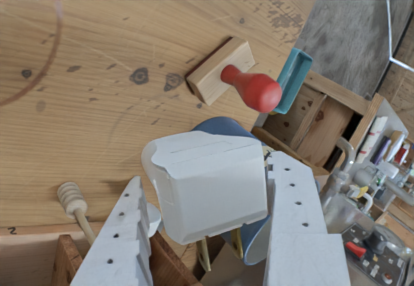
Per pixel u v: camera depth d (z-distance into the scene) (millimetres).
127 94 226
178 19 218
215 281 430
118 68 208
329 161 1237
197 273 510
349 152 483
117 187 271
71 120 204
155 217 236
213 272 434
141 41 208
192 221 80
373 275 298
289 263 59
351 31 2285
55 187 224
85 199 252
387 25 2779
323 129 895
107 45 193
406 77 3233
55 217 238
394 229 2021
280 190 96
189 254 445
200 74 243
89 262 73
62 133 205
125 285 66
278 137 1540
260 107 220
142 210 101
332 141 872
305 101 1447
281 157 116
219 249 509
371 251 360
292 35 319
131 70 217
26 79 165
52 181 219
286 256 61
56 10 155
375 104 738
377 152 983
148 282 84
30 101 175
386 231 541
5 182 189
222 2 234
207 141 100
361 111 775
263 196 88
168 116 267
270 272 57
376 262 334
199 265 494
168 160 83
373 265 323
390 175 1125
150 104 246
